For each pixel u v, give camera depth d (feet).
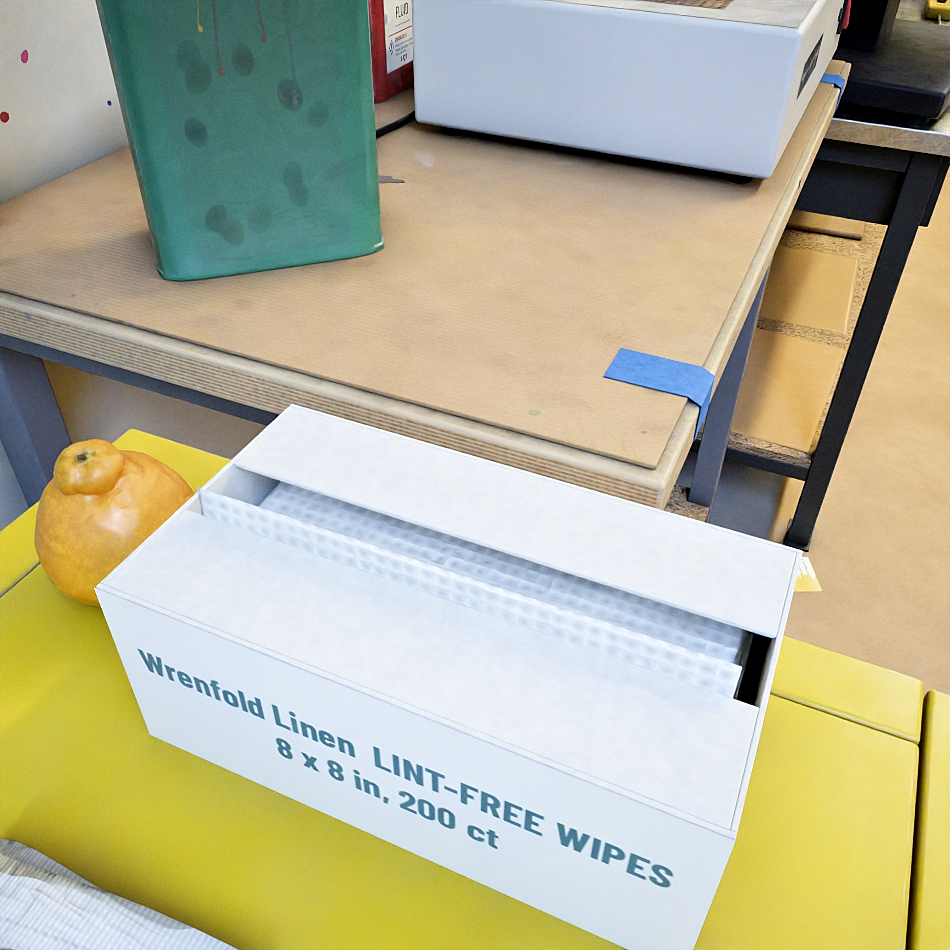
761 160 2.440
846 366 4.829
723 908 0.993
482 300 2.004
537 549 1.034
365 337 1.873
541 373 1.774
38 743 1.145
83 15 2.503
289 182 1.995
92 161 2.671
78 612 1.317
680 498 4.999
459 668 0.900
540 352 1.835
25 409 2.446
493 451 1.647
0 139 2.370
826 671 1.250
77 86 2.549
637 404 1.695
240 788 1.100
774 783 1.114
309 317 1.935
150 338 1.884
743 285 2.104
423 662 0.905
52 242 2.206
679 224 2.336
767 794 1.102
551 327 1.915
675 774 0.810
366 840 1.050
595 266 2.142
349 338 1.869
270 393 1.808
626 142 2.564
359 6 1.839
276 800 1.088
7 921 0.854
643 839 0.820
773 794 1.102
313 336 1.873
